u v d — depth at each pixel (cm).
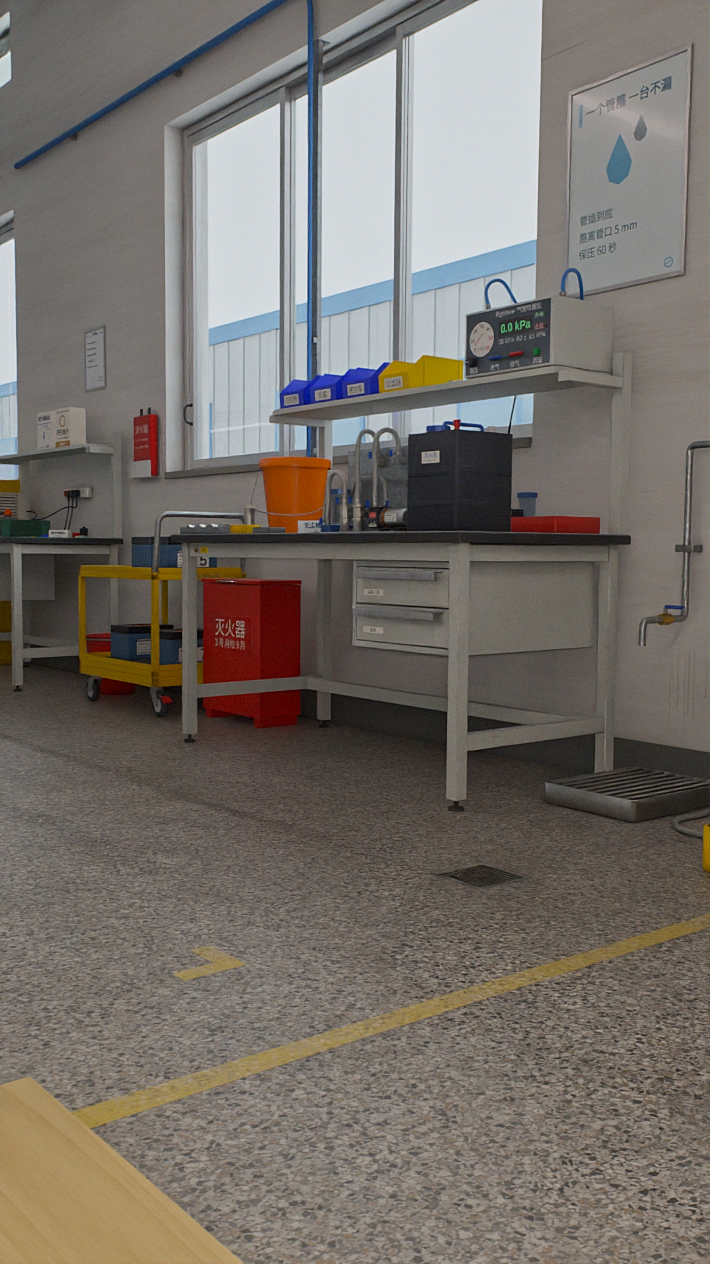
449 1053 163.4
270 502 422.4
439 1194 127.9
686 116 332.4
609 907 231.0
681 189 335.0
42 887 241.6
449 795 315.2
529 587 333.2
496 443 317.9
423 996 184.0
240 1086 152.9
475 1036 169.1
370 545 338.6
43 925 217.4
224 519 531.6
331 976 192.3
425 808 318.0
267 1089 152.1
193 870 254.9
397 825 298.0
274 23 486.6
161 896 235.8
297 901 233.0
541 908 229.8
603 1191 128.9
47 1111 123.0
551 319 331.6
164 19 555.2
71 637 661.7
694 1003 182.5
